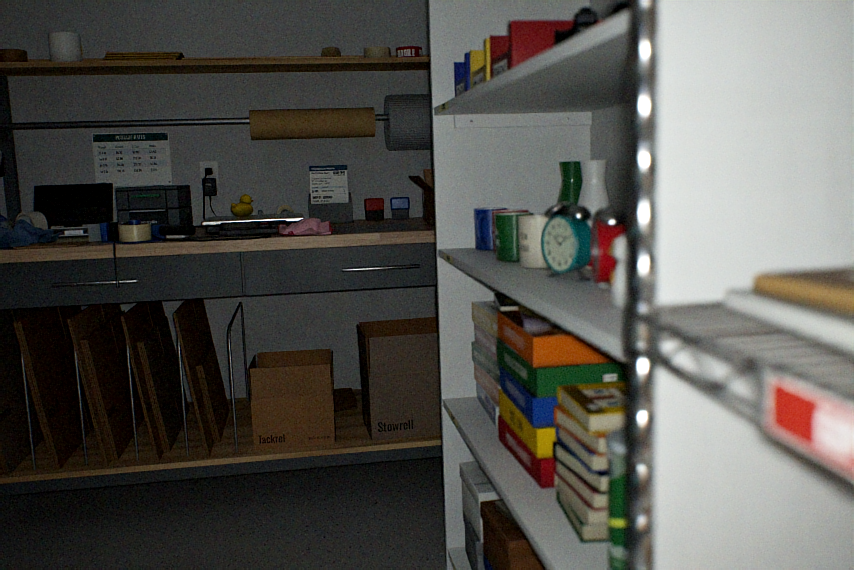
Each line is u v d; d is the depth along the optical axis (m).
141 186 2.795
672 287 0.756
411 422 2.580
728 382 0.779
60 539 2.421
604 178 1.690
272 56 2.944
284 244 2.340
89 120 2.931
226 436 2.662
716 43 0.729
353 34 3.038
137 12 2.906
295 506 2.604
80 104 2.919
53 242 2.440
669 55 0.724
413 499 2.627
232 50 2.977
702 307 0.764
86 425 2.729
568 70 1.089
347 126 2.900
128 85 2.936
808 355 0.789
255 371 2.471
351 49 3.045
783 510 0.809
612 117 1.797
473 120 1.872
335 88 3.055
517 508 1.320
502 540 1.577
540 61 1.053
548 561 1.145
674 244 0.750
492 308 1.810
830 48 0.748
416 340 2.536
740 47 0.734
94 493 2.772
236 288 2.385
